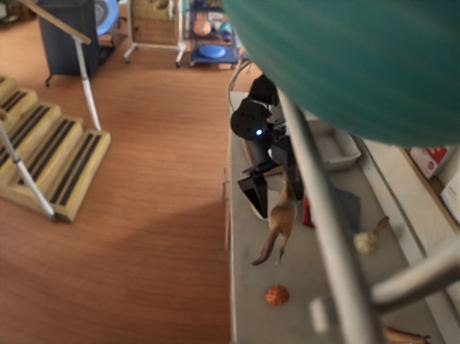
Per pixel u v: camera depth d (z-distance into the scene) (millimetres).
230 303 798
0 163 1019
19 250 756
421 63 117
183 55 3432
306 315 348
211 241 1154
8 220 892
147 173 1579
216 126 2174
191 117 2254
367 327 73
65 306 585
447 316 241
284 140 426
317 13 146
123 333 553
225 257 1062
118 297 725
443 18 101
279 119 810
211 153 1859
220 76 3013
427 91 124
